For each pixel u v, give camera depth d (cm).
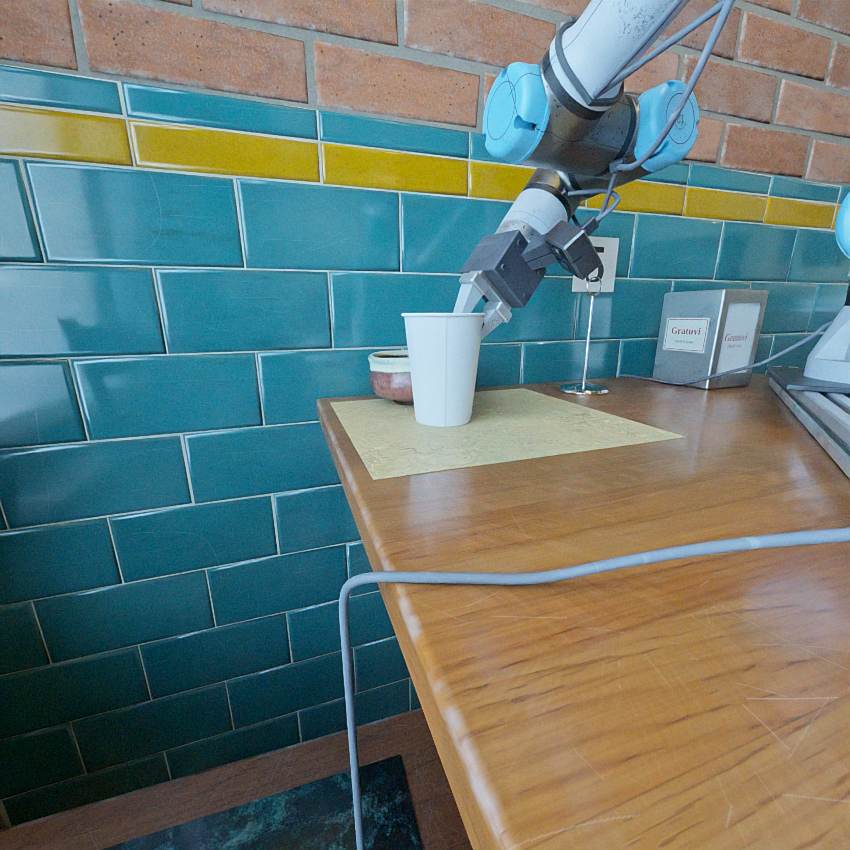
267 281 51.0
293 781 35.8
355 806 22.4
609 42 26.0
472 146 54.9
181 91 43.8
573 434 37.9
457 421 40.8
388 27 48.5
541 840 8.7
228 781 35.9
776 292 80.6
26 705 54.4
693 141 35.0
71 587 52.6
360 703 72.9
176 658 59.6
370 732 40.0
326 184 50.6
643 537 20.5
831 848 8.6
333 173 50.3
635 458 31.7
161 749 62.5
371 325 56.5
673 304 63.3
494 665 13.1
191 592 57.8
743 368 52.5
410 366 41.3
